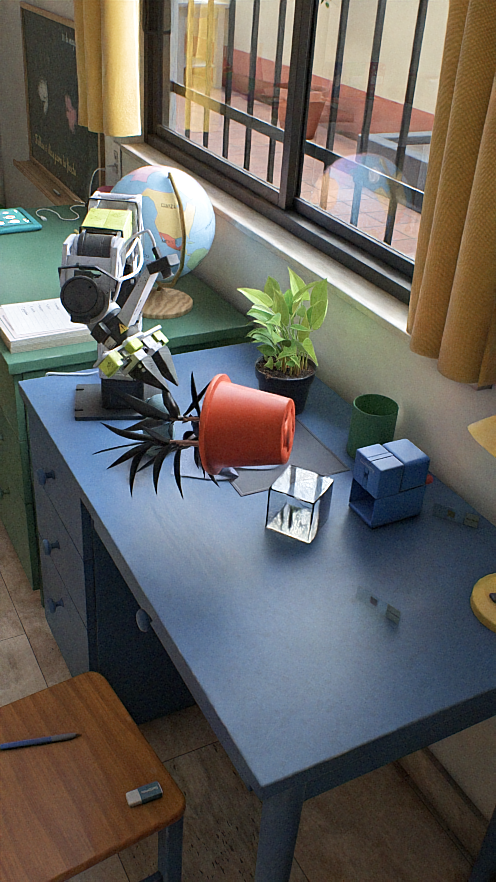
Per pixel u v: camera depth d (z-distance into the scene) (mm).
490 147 1049
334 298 1696
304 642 1124
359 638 1137
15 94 3546
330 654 1108
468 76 1064
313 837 1640
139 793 1303
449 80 1129
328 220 1814
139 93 2373
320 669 1085
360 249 1728
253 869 1576
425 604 1203
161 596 1181
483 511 1421
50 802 1293
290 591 1207
